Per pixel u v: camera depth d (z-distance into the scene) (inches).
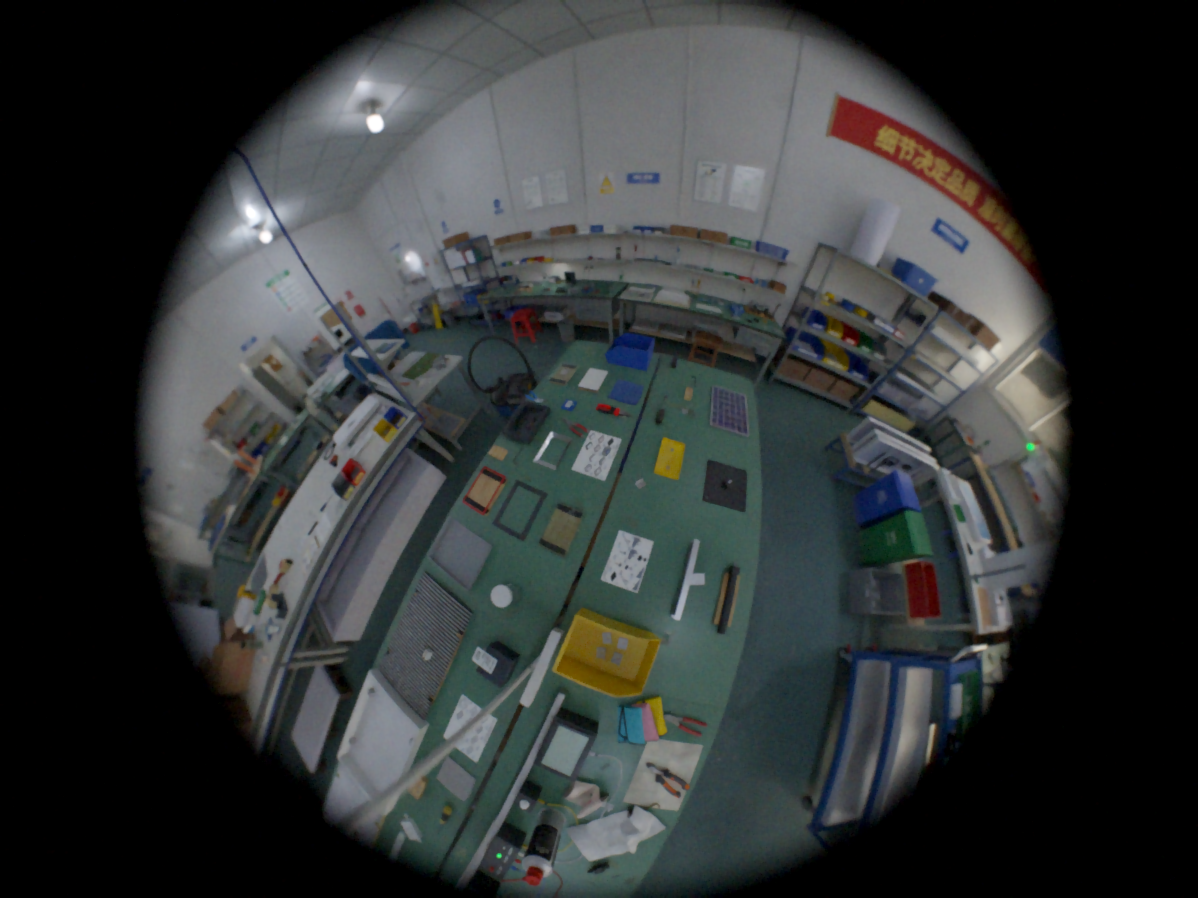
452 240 91.43
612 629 19.92
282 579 20.42
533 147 52.68
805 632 35.68
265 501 59.09
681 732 14.08
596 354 59.81
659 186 59.02
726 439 41.18
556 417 46.60
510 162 59.35
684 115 32.15
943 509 39.48
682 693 17.61
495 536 32.19
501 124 42.56
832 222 39.45
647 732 14.08
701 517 32.67
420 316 163.12
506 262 111.66
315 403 67.94
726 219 60.48
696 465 38.28
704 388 50.10
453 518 32.82
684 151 43.66
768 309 78.04
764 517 58.55
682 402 47.55
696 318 105.12
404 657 18.02
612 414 46.29
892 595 29.12
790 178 36.04
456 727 13.35
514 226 90.23
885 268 37.35
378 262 122.30
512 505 35.43
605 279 105.82
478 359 119.82
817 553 48.36
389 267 131.37
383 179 59.84
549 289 98.98
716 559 28.48
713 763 19.28
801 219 45.67
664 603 25.61
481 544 31.16
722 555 28.71
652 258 87.94
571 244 93.63
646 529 32.32
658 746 13.14
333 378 82.34
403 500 56.03
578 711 16.88
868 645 26.10
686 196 59.00
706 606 24.61
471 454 78.67
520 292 103.26
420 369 65.88
